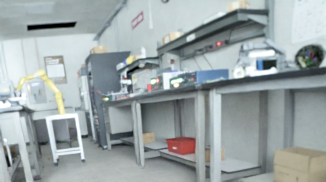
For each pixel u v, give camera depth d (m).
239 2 1.860
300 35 1.752
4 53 6.765
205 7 2.681
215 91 1.695
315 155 1.647
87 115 6.422
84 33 7.089
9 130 7.254
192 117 3.346
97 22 6.250
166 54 3.699
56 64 7.168
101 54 4.791
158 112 4.281
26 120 3.354
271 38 1.943
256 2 2.044
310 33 1.688
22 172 4.042
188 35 2.502
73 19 5.808
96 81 4.880
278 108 2.088
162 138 4.303
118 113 4.576
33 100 7.229
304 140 1.908
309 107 1.809
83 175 3.443
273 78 1.186
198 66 2.775
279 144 2.150
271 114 2.171
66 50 7.154
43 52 7.014
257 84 1.351
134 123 3.406
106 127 4.909
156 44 3.931
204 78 1.979
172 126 3.901
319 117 1.748
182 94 2.162
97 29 6.853
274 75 1.177
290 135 1.950
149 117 4.674
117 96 3.917
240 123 2.552
